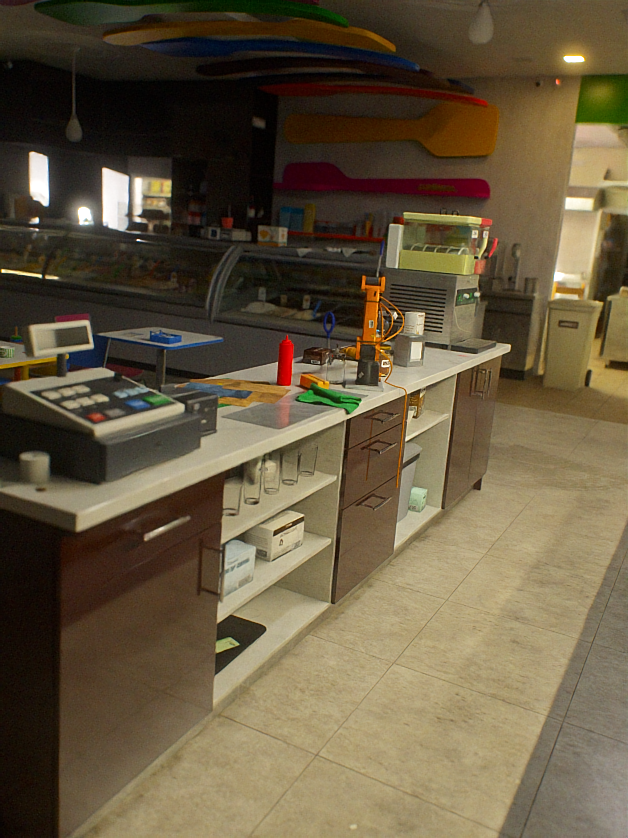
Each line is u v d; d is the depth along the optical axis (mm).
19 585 1703
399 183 9463
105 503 1656
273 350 6921
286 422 2424
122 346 7720
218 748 2324
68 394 1885
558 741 2482
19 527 1671
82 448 1753
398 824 2085
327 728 2453
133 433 1821
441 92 8455
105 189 10908
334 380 3100
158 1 5966
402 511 3894
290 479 2807
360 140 9552
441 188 9107
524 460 5594
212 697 2295
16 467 1834
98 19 6593
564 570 3770
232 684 2438
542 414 7126
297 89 9232
